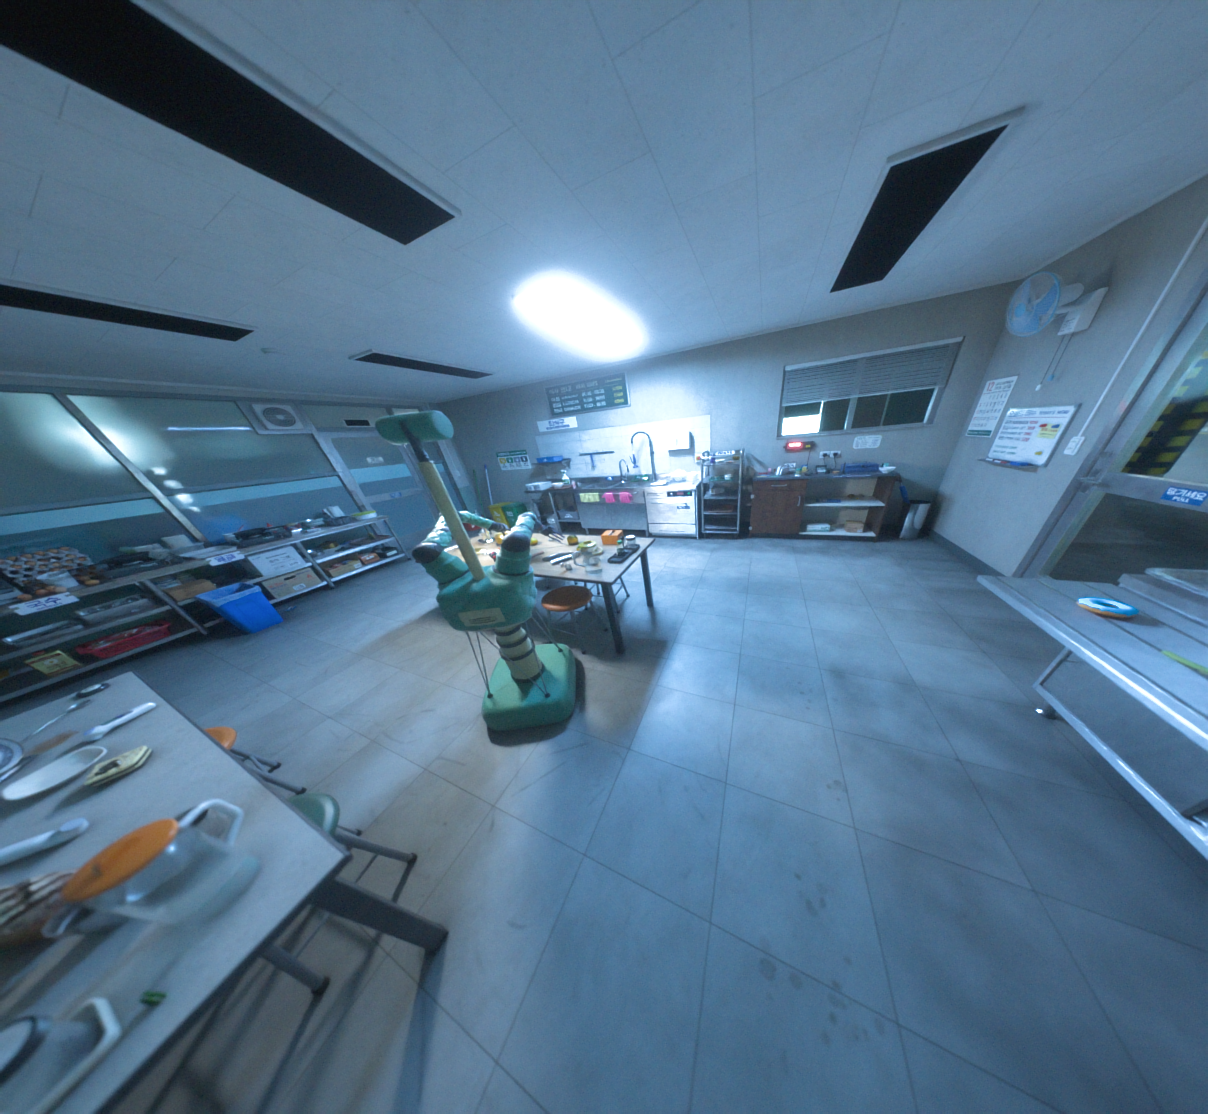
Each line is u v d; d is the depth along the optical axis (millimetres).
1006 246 1817
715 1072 644
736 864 948
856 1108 598
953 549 2787
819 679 1589
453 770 1318
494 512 5124
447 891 953
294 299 1609
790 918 834
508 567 1272
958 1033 659
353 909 642
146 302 1504
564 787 1209
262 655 2303
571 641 2098
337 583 3584
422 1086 661
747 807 1087
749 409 3369
